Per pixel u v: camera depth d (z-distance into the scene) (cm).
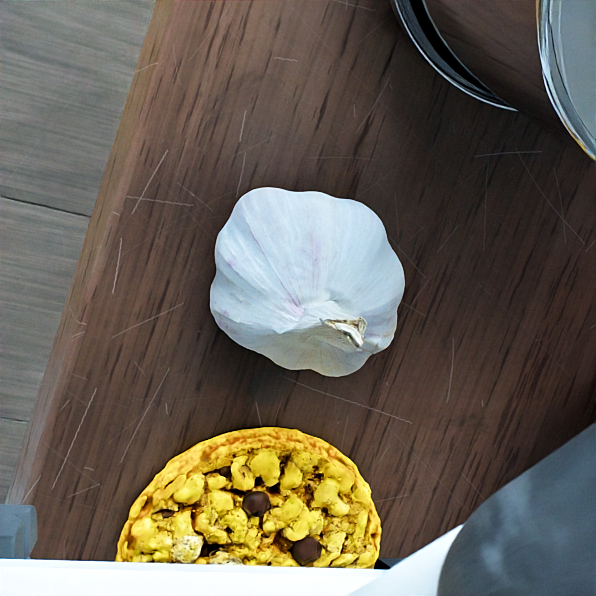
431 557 7.5
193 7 44.6
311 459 50.2
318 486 50.6
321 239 43.9
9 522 21.9
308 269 43.9
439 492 53.1
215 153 46.4
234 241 44.7
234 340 45.7
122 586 17.1
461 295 50.5
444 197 49.0
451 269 50.1
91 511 49.7
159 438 49.4
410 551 53.7
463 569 6.7
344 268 44.1
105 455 49.1
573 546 6.5
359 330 41.7
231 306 44.8
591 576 6.2
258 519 50.3
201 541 49.8
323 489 50.5
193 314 48.2
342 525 51.3
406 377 51.1
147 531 49.3
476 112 48.3
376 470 52.1
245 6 45.0
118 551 50.2
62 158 122.4
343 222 44.5
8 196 122.3
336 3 45.8
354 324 41.8
